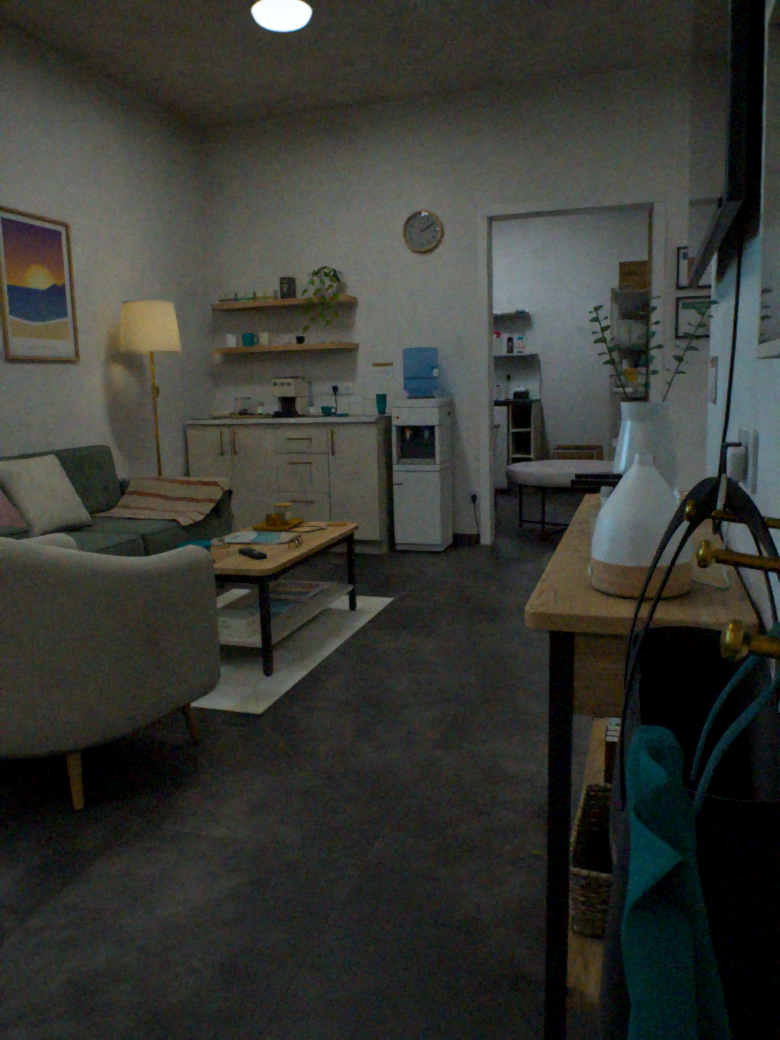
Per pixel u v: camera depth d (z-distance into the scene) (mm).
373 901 1654
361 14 3829
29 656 1941
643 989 285
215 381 5751
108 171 4534
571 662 1028
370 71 4548
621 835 549
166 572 2199
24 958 1497
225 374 5718
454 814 1987
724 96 936
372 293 5290
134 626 2095
